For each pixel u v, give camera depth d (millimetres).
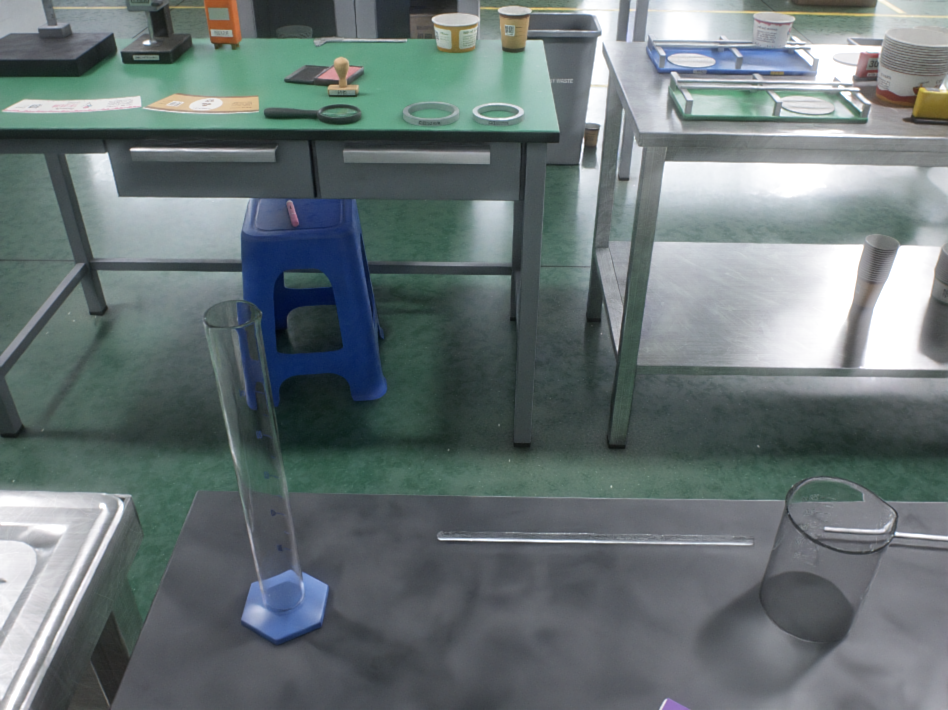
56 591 570
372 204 3193
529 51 2030
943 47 1643
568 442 2072
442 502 697
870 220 3105
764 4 6018
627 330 1858
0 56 1861
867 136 1576
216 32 2016
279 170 1661
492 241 2948
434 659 574
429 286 2691
